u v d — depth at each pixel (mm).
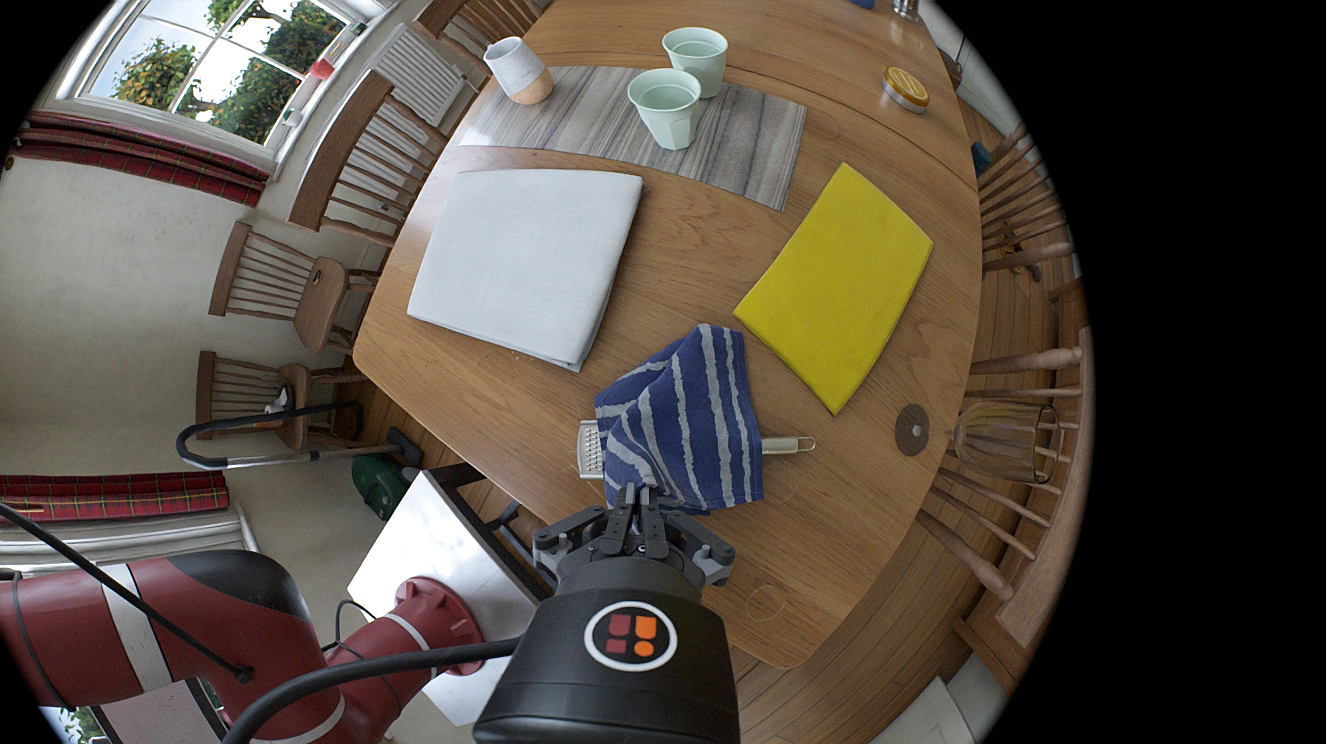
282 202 1141
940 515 492
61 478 340
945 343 172
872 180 204
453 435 490
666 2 303
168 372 1012
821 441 264
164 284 845
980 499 371
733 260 312
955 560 406
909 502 197
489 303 449
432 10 447
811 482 267
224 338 1221
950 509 466
